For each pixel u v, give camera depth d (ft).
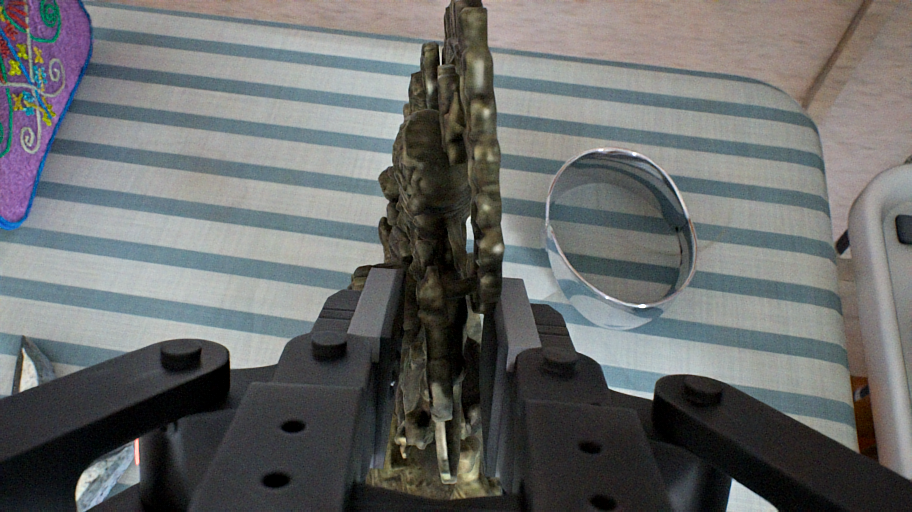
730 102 1.072
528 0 1.808
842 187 2.212
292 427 0.240
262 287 0.915
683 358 0.868
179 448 0.304
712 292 0.913
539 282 0.920
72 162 1.014
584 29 1.857
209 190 0.990
